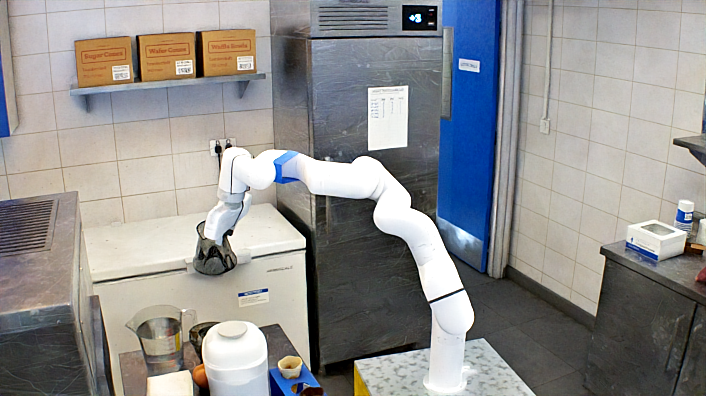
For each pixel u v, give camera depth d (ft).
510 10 12.422
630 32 9.901
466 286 13.966
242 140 10.701
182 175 10.402
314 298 9.847
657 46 9.400
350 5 8.463
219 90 10.261
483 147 13.871
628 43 9.991
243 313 9.221
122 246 8.912
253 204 11.140
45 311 3.090
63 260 3.706
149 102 9.793
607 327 8.682
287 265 9.315
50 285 3.341
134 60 9.482
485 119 13.641
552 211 12.613
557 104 12.006
